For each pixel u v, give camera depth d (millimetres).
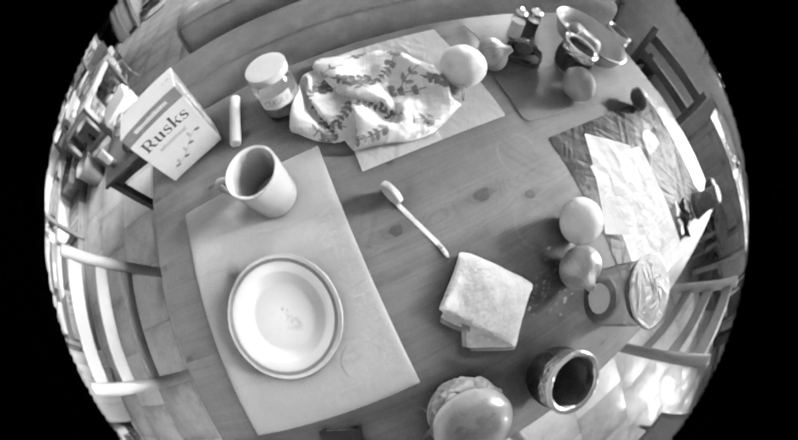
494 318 347
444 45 524
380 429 322
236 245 394
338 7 511
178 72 467
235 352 346
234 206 412
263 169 394
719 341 761
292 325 358
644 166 453
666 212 422
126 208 1195
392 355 354
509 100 483
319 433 310
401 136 430
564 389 306
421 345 360
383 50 481
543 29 571
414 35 533
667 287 260
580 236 353
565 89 466
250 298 362
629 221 413
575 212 353
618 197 427
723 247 698
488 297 353
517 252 399
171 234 399
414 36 532
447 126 459
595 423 890
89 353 238
